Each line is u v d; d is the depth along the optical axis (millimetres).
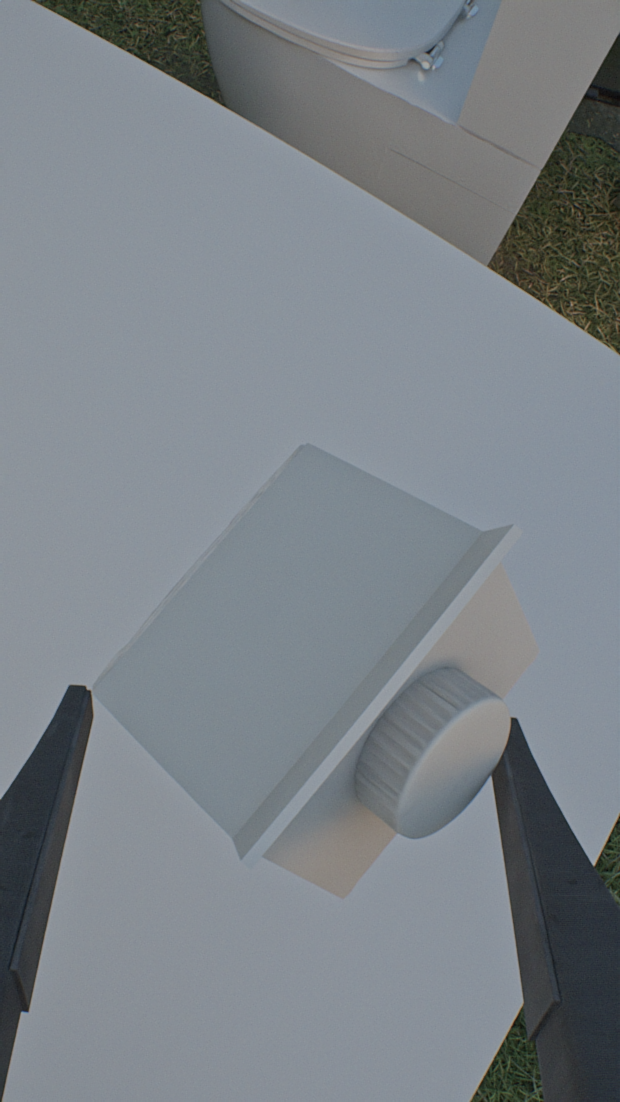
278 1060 410
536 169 1240
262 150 577
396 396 534
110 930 417
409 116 1263
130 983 411
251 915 430
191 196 557
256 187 567
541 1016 138
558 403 551
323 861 171
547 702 489
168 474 495
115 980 410
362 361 537
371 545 167
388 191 1425
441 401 538
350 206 574
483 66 1133
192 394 513
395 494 171
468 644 170
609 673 500
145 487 491
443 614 141
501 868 456
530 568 512
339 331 542
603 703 494
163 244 542
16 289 516
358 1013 423
